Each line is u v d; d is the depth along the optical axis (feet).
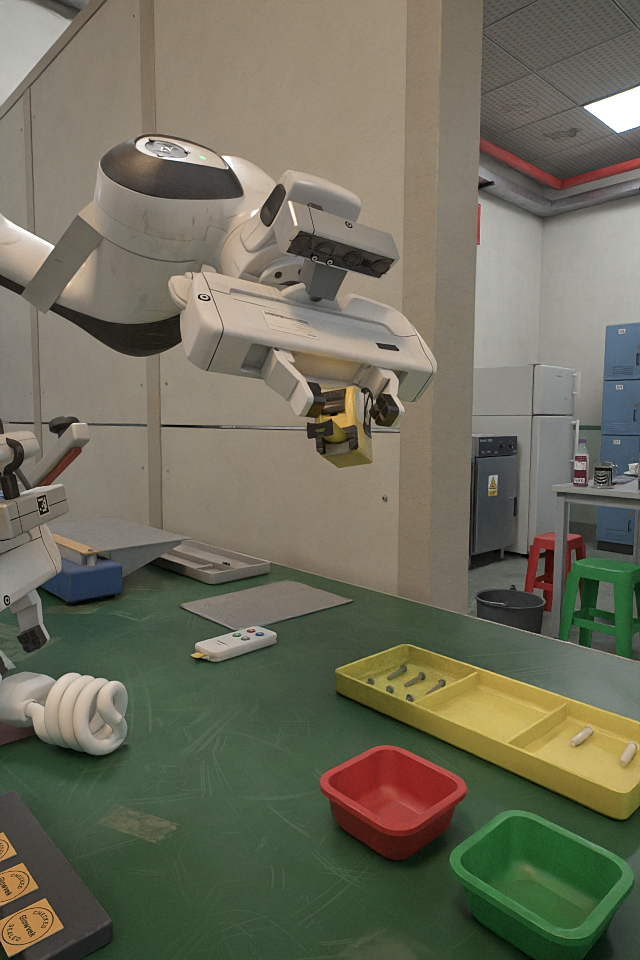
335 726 1.747
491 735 1.675
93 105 5.323
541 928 0.935
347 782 1.362
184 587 3.181
